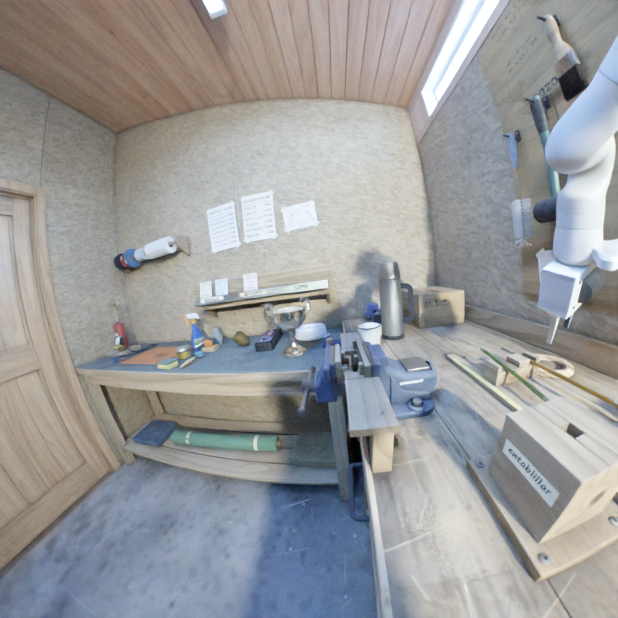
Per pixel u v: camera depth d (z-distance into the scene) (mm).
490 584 71
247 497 871
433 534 130
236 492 902
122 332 1161
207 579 450
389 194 1013
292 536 656
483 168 529
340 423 715
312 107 958
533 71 217
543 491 89
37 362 670
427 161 884
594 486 61
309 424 1264
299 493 888
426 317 777
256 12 430
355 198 1040
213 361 847
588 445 80
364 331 659
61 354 790
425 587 87
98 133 947
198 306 1104
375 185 1013
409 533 137
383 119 928
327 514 753
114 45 425
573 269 194
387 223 1045
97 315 1076
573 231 177
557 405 130
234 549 590
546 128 238
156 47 510
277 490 915
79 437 809
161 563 473
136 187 1168
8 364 516
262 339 962
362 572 477
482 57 321
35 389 638
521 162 364
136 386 827
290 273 1010
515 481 121
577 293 197
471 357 447
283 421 1350
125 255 1087
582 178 151
